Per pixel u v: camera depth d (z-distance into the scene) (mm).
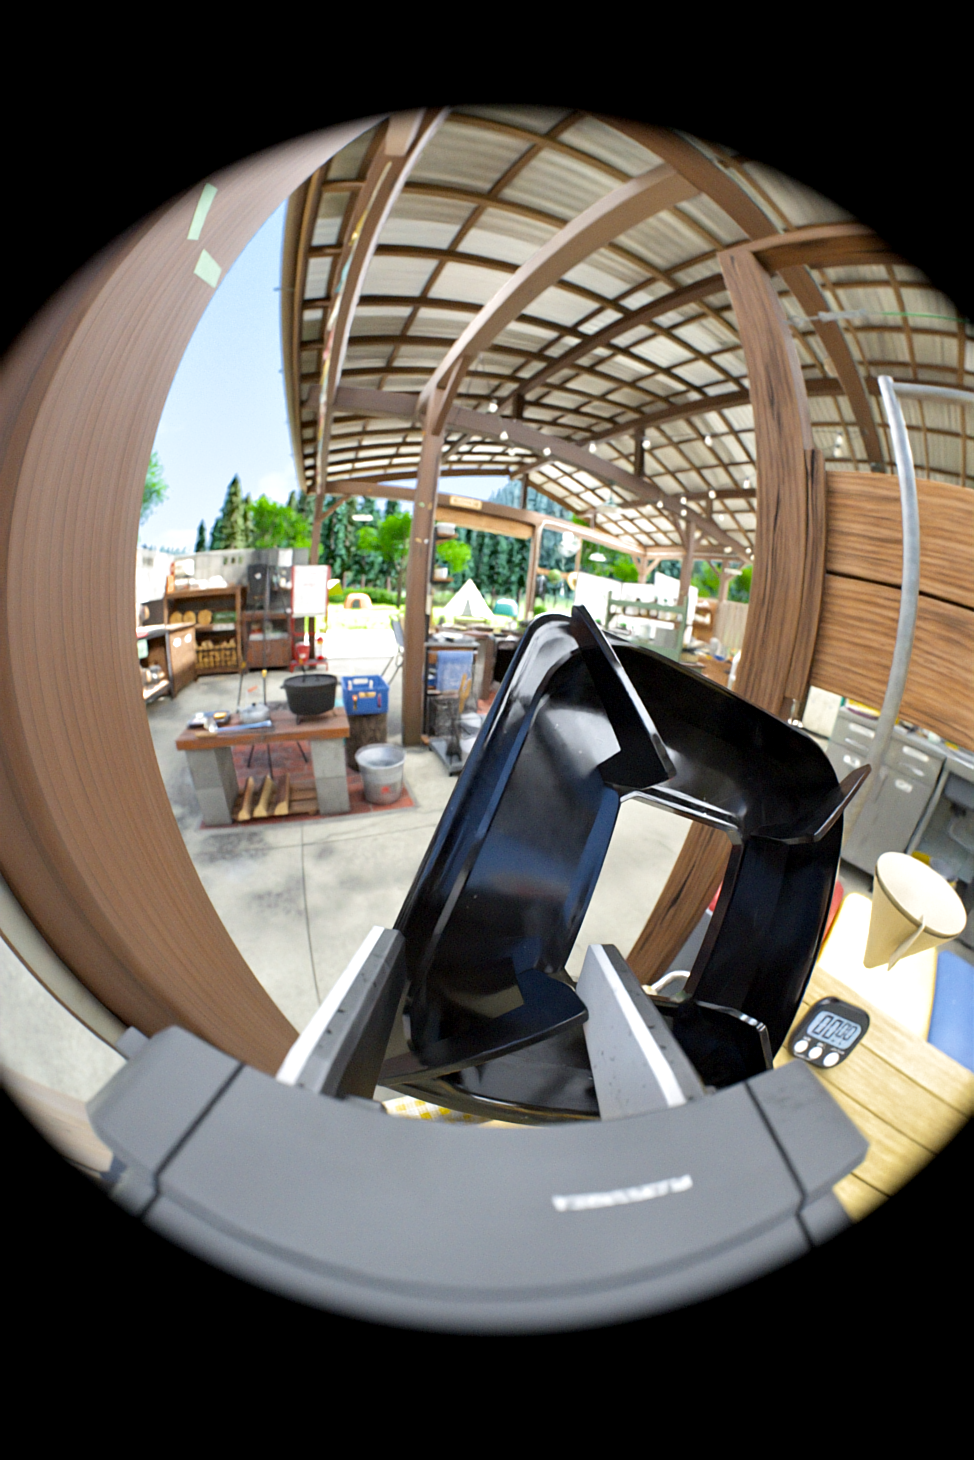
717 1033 99
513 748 105
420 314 1205
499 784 101
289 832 1386
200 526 29539
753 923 119
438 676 2501
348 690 1766
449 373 1479
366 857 1337
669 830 1704
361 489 4120
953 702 139
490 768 137
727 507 4066
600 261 714
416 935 113
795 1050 120
